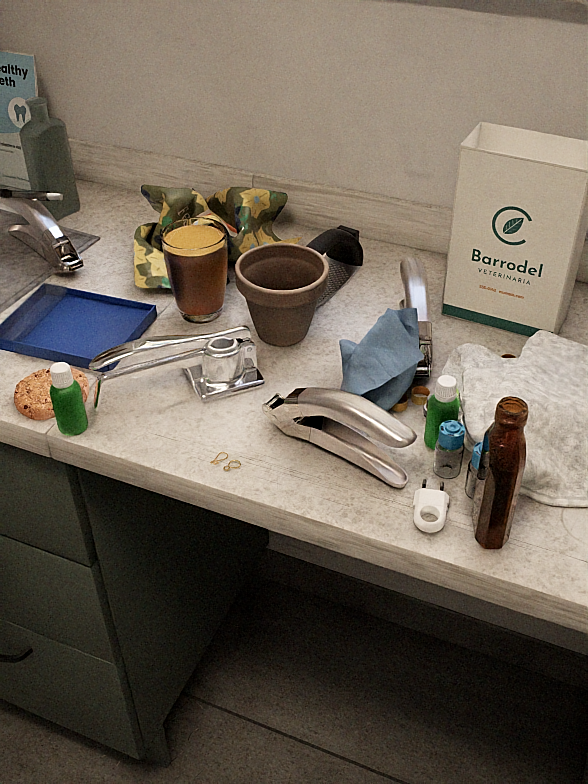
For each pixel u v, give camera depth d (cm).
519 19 103.6
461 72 110.2
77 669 135.7
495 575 80.9
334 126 121.8
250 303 104.6
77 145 140.6
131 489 119.5
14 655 136.5
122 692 134.2
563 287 103.0
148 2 122.0
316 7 112.7
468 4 104.9
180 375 104.3
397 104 116.2
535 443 88.9
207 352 99.7
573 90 106.0
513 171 97.5
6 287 119.0
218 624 167.6
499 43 106.2
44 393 99.5
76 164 143.1
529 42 104.7
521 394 90.1
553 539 84.1
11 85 134.5
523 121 110.7
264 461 92.8
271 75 121.1
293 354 107.3
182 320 113.2
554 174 95.5
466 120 113.7
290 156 127.6
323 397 88.7
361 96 117.5
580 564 81.7
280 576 192.1
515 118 110.9
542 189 97.1
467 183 101.0
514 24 104.2
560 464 89.3
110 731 145.3
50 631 131.3
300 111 122.6
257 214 124.2
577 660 168.6
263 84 122.4
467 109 112.7
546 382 94.5
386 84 115.1
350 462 92.6
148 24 124.0
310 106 121.5
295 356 107.0
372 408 86.6
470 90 111.1
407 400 98.4
